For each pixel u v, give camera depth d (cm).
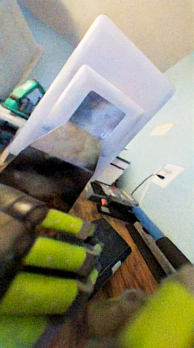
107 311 5.1
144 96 19.6
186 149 42.5
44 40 164.1
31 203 7.4
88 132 19.2
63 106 17.0
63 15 133.9
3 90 163.9
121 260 15.2
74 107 17.3
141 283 16.1
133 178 56.5
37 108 17.6
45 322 6.0
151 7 91.9
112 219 28.4
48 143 16.1
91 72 16.1
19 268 5.8
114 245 17.1
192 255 24.2
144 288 15.6
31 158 15.7
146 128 80.6
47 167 16.7
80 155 18.0
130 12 101.3
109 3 102.4
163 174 42.9
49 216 7.3
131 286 15.0
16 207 7.1
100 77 16.7
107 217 28.2
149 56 131.0
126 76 17.8
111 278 14.8
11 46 131.2
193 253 24.2
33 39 148.9
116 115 19.0
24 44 143.4
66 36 161.3
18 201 7.5
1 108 111.1
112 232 19.8
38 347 5.7
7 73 150.8
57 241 7.1
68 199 19.8
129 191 52.7
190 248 25.1
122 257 15.7
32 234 6.7
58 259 6.5
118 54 16.5
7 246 5.6
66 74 16.3
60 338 8.7
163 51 118.8
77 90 16.5
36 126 18.2
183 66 100.7
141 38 117.1
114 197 29.7
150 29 106.1
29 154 15.4
